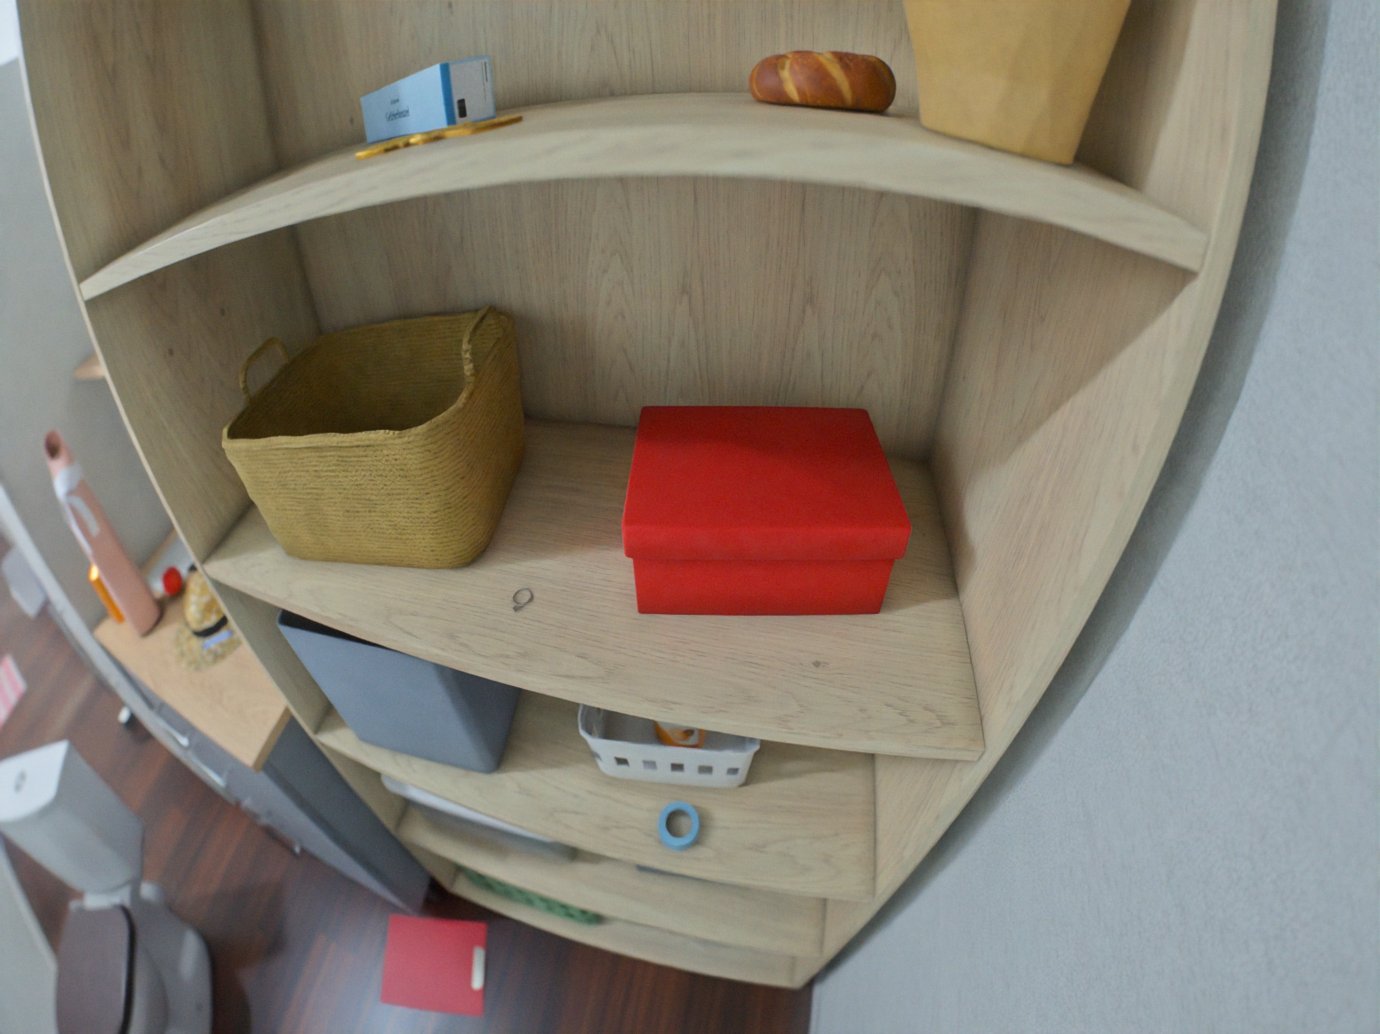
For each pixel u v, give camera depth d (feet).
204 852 4.045
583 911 3.970
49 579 2.532
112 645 2.652
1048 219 0.585
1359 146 0.257
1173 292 0.604
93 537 2.251
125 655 2.605
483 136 0.815
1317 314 0.413
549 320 2.188
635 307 2.078
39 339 2.078
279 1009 3.124
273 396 1.838
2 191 1.471
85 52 0.819
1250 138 0.388
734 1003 3.591
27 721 4.483
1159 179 0.604
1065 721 1.194
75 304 2.367
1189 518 0.782
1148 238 0.541
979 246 1.563
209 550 1.867
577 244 1.979
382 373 2.205
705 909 3.000
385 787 3.225
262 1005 3.098
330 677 2.167
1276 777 0.438
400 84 1.249
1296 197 0.419
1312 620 0.421
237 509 2.027
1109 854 0.858
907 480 2.051
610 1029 3.459
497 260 2.080
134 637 2.731
